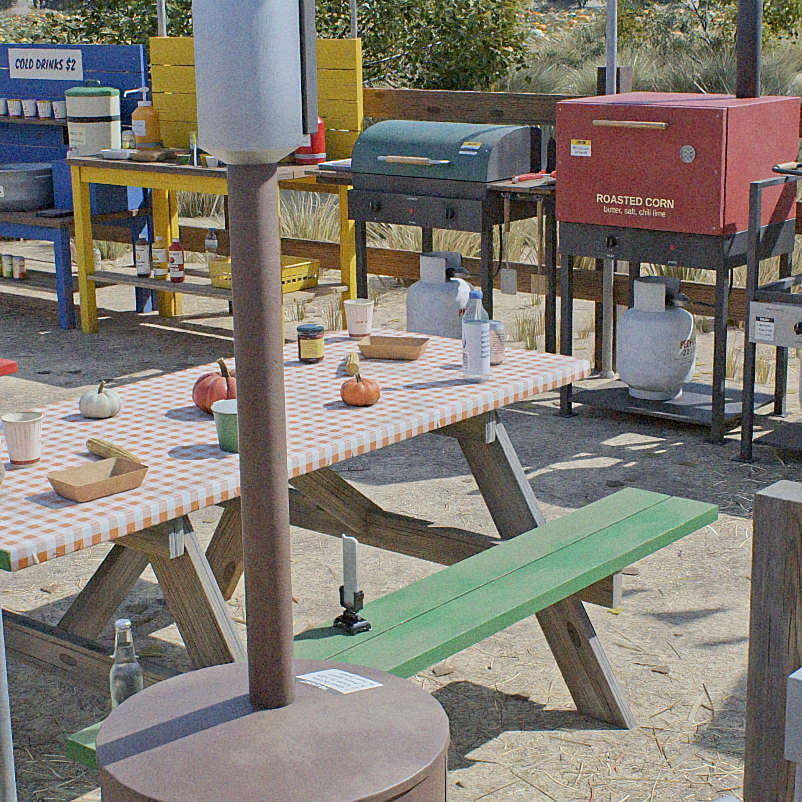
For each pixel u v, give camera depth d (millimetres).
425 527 3997
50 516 2987
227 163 1952
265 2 1869
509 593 3440
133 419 3648
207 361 7666
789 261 6395
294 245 8336
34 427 3270
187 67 8313
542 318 8506
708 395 6571
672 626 4432
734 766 3640
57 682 4145
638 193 6122
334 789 1967
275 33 1883
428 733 2110
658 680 4093
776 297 5730
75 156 8530
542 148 6909
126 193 8596
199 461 3316
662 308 6441
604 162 6189
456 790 3554
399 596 3433
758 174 6095
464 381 3941
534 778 3601
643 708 3937
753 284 5775
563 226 6401
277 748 2032
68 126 8544
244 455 2034
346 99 7685
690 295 6929
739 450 6070
